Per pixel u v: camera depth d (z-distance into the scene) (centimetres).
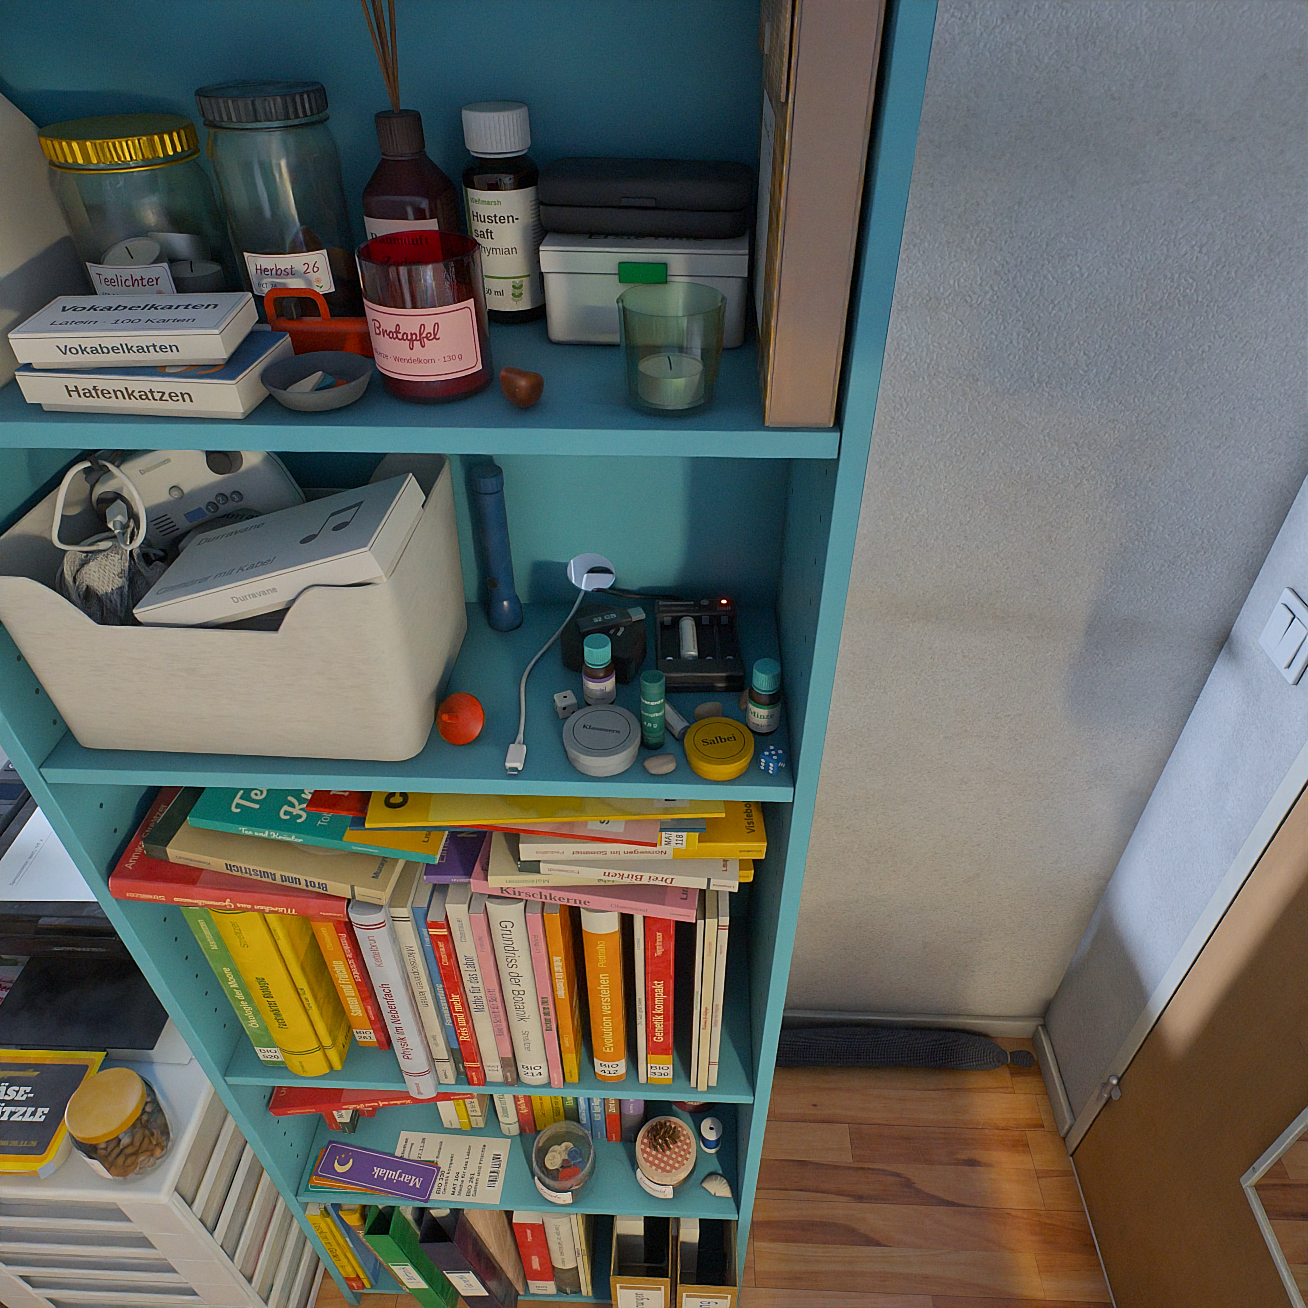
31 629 63.1
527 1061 95.9
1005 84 81.9
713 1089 98.4
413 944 83.0
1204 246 89.6
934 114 83.6
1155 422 101.0
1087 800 138.4
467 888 81.0
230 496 71.2
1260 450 102.5
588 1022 104.4
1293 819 104.2
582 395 54.5
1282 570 108.1
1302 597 104.5
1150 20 78.6
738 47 58.5
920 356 97.4
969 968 166.7
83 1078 105.9
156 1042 109.6
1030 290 92.8
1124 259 90.6
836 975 169.8
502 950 83.6
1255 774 112.4
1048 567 113.1
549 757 70.7
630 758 69.3
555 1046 93.3
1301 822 102.8
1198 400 99.2
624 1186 120.1
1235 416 100.2
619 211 57.1
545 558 83.1
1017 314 94.3
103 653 64.0
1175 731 129.1
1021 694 125.9
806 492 65.1
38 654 64.6
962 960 165.3
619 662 75.4
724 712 74.5
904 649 121.9
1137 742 130.6
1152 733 129.5
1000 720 129.1
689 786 68.5
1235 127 83.3
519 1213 124.0
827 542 54.9
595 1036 93.8
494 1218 130.2
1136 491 106.2
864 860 149.1
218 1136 121.1
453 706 71.3
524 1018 90.6
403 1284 136.8
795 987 172.8
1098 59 80.5
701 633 80.7
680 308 58.3
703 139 61.8
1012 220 88.8
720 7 57.2
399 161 57.8
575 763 69.2
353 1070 100.2
